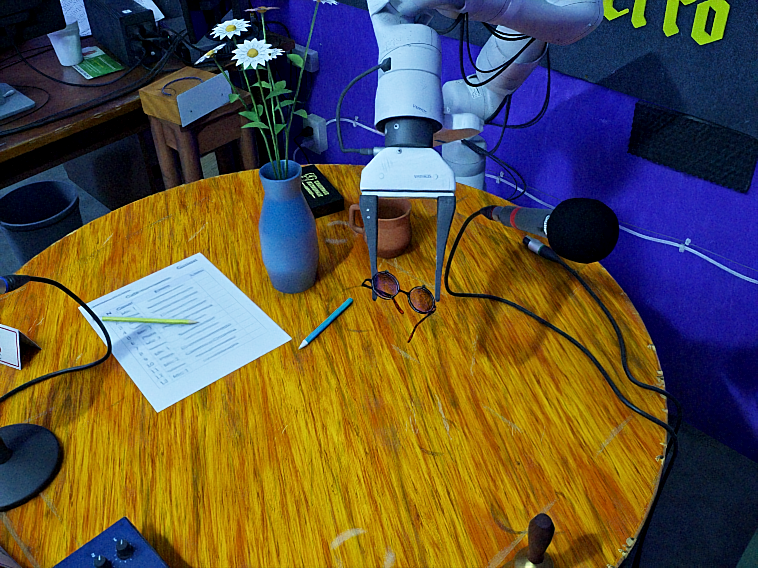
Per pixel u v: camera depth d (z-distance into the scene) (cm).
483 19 89.8
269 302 112.9
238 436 92.6
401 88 76.2
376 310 110.8
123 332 108.2
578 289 113.5
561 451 89.6
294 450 90.7
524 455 89.3
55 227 217.3
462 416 94.4
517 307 109.9
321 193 132.1
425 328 107.5
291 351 104.4
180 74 170.1
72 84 177.2
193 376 100.9
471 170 148.2
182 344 105.9
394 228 116.0
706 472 174.9
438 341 105.3
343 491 85.9
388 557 79.1
